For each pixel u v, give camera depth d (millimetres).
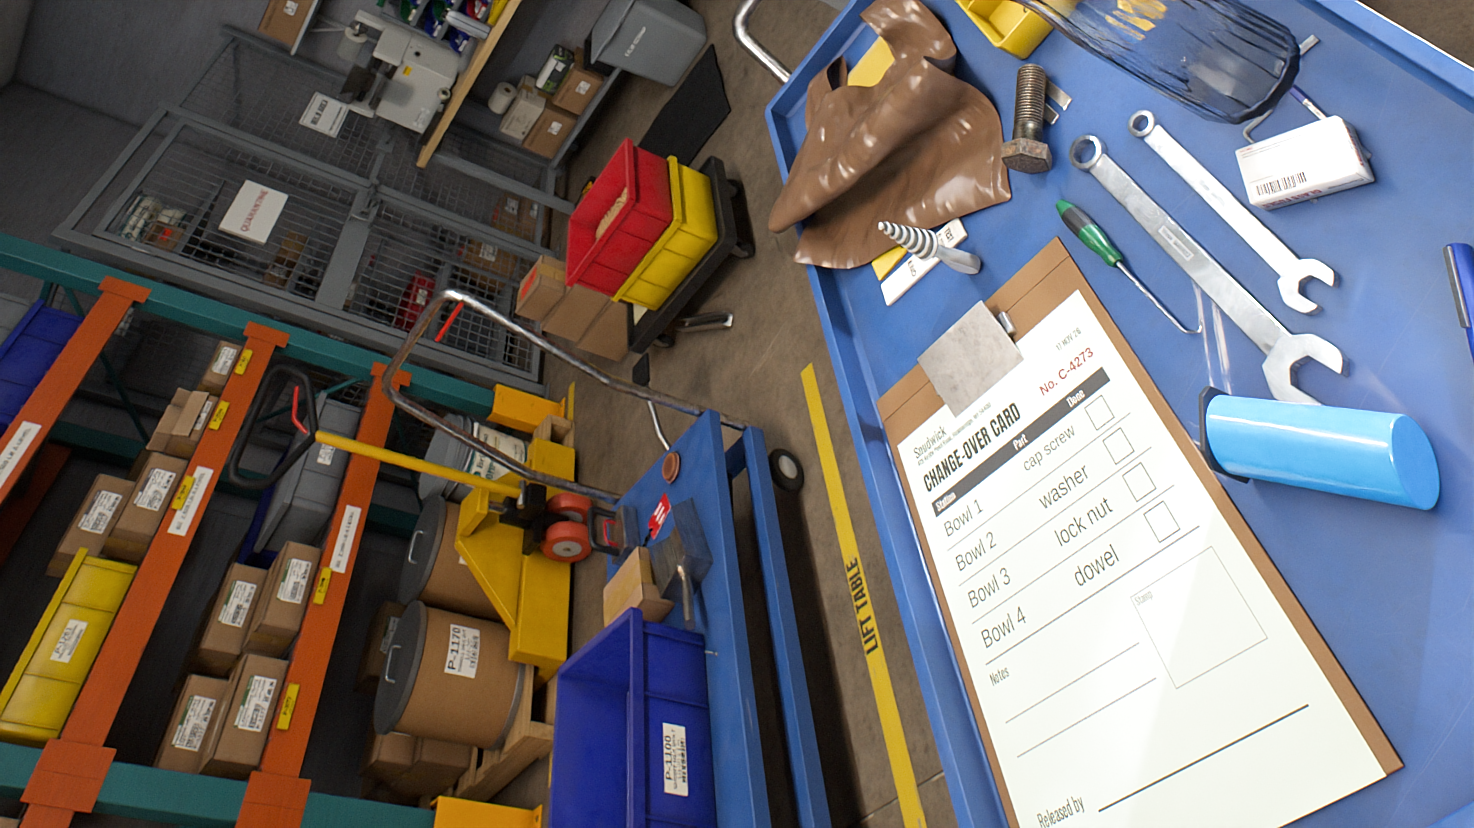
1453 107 443
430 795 2604
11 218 3954
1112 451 518
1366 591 389
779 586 1658
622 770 1592
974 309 643
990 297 659
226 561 3325
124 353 3405
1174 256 536
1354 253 454
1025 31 731
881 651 1565
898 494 648
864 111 853
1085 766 456
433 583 2622
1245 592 427
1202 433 441
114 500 2572
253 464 3661
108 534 2500
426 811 2217
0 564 2916
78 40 4455
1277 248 484
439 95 4063
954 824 1310
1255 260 497
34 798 1871
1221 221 526
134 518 2412
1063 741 471
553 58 4366
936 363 658
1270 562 424
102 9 4370
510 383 3598
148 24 4428
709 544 1694
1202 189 541
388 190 4120
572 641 2551
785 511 1970
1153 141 589
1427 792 339
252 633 2403
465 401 3272
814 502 1898
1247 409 432
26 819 1840
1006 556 549
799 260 852
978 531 576
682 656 1529
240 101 4700
